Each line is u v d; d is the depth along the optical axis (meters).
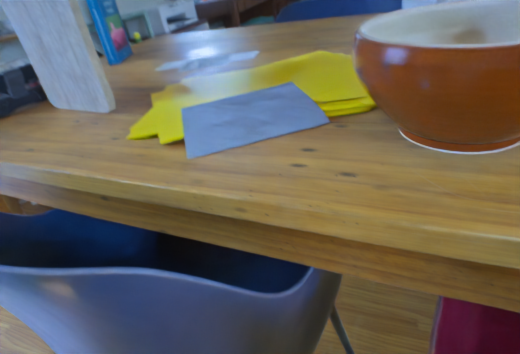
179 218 0.476
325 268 0.401
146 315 0.273
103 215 0.565
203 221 0.456
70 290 0.242
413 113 0.299
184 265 0.713
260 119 0.462
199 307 0.286
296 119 0.449
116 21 1.041
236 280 0.655
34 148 0.539
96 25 0.959
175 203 0.375
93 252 0.714
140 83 0.771
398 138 0.370
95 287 0.240
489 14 0.384
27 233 0.597
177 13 2.573
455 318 0.445
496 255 0.241
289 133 0.427
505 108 0.254
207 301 0.286
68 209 0.611
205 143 0.438
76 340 0.326
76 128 0.583
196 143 0.440
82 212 0.593
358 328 1.015
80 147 0.506
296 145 0.397
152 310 0.270
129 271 0.235
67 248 0.666
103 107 0.616
